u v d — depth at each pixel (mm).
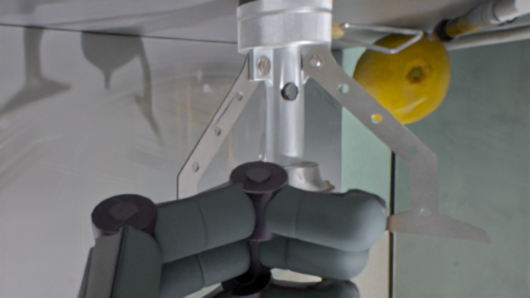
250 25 230
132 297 112
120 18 271
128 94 333
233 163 423
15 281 283
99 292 116
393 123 228
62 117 298
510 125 638
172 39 360
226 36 372
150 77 346
